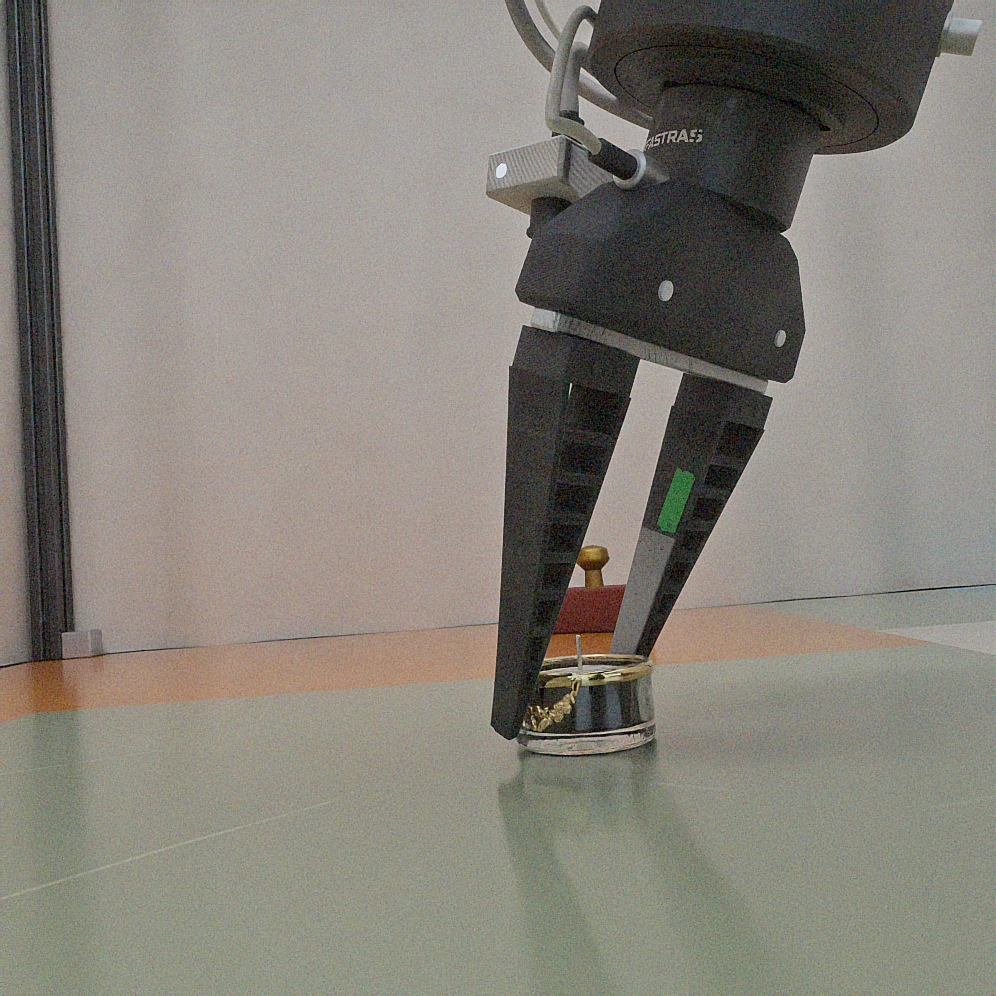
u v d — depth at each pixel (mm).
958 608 679
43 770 325
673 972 132
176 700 498
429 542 928
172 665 727
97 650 913
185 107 973
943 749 251
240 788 272
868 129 268
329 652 732
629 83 285
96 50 993
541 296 238
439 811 229
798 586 934
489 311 957
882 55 229
